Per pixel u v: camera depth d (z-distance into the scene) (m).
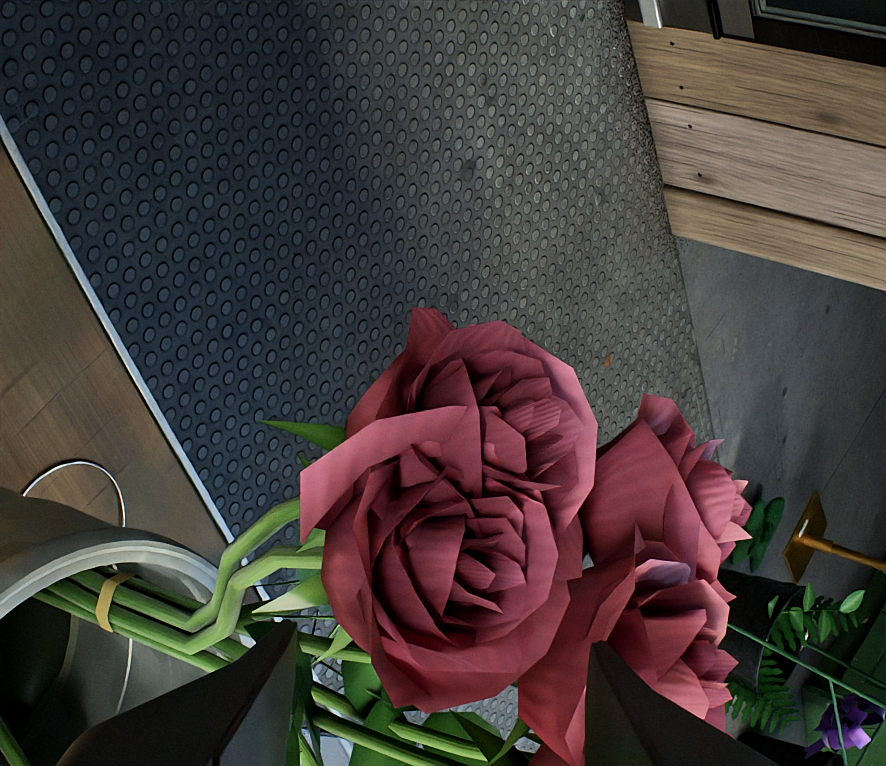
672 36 2.328
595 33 2.308
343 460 0.242
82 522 0.373
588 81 2.329
